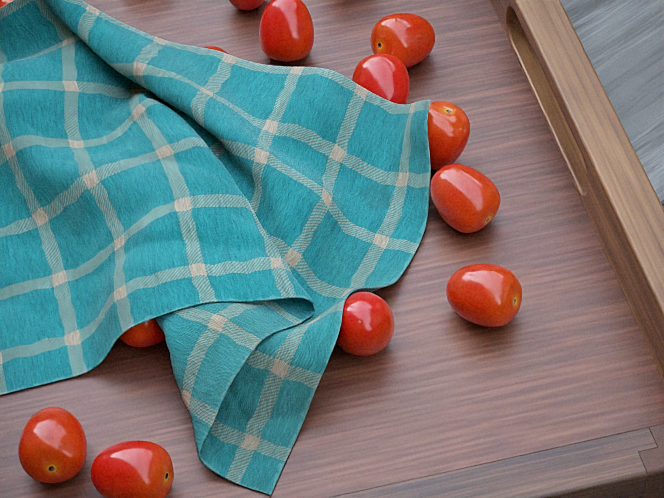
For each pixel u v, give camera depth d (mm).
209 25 874
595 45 871
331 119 790
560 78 792
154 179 755
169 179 753
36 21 840
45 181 773
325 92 792
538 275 756
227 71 811
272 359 697
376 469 691
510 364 724
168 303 711
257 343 694
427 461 693
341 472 691
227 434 702
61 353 734
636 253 720
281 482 688
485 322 723
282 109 792
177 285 718
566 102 782
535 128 817
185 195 746
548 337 733
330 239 765
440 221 779
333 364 727
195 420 690
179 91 781
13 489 690
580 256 763
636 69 858
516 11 833
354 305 707
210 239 736
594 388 714
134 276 725
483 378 720
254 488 685
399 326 740
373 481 687
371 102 803
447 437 700
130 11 883
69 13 816
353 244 769
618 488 650
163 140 771
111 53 805
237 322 701
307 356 697
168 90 783
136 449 668
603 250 765
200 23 875
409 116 791
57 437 674
